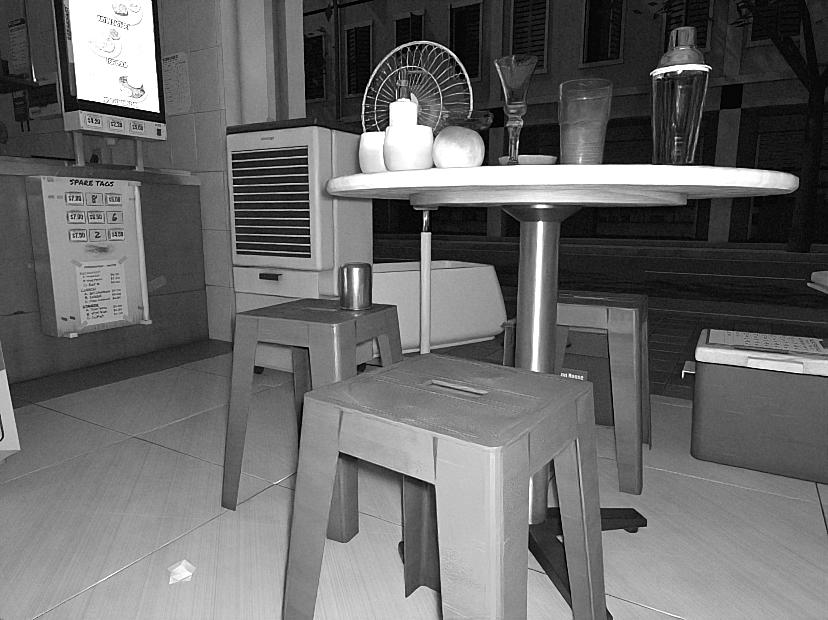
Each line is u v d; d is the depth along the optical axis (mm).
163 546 1166
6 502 1338
